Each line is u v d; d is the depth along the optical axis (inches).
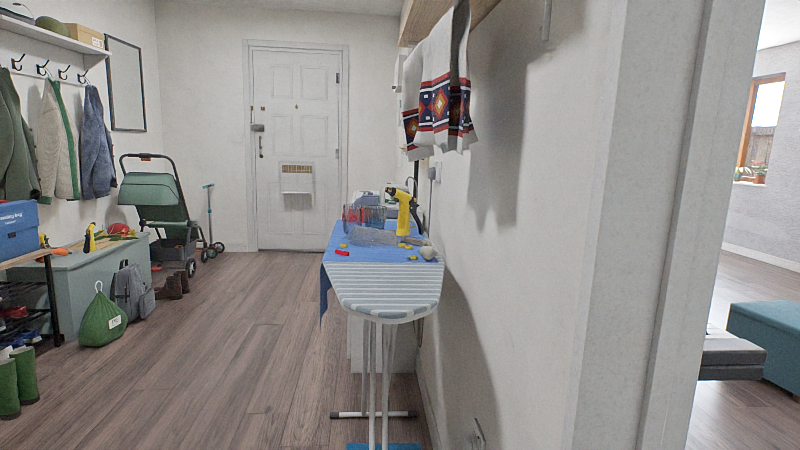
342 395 77.53
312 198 169.93
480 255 42.54
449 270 57.69
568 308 24.14
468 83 33.15
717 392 82.94
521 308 31.27
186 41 155.46
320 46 158.93
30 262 92.15
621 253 20.51
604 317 21.08
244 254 167.74
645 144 19.60
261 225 170.27
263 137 164.03
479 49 44.56
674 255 20.24
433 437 64.38
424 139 38.41
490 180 39.68
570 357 23.79
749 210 193.87
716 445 67.87
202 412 71.36
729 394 82.40
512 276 33.30
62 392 75.41
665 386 21.56
